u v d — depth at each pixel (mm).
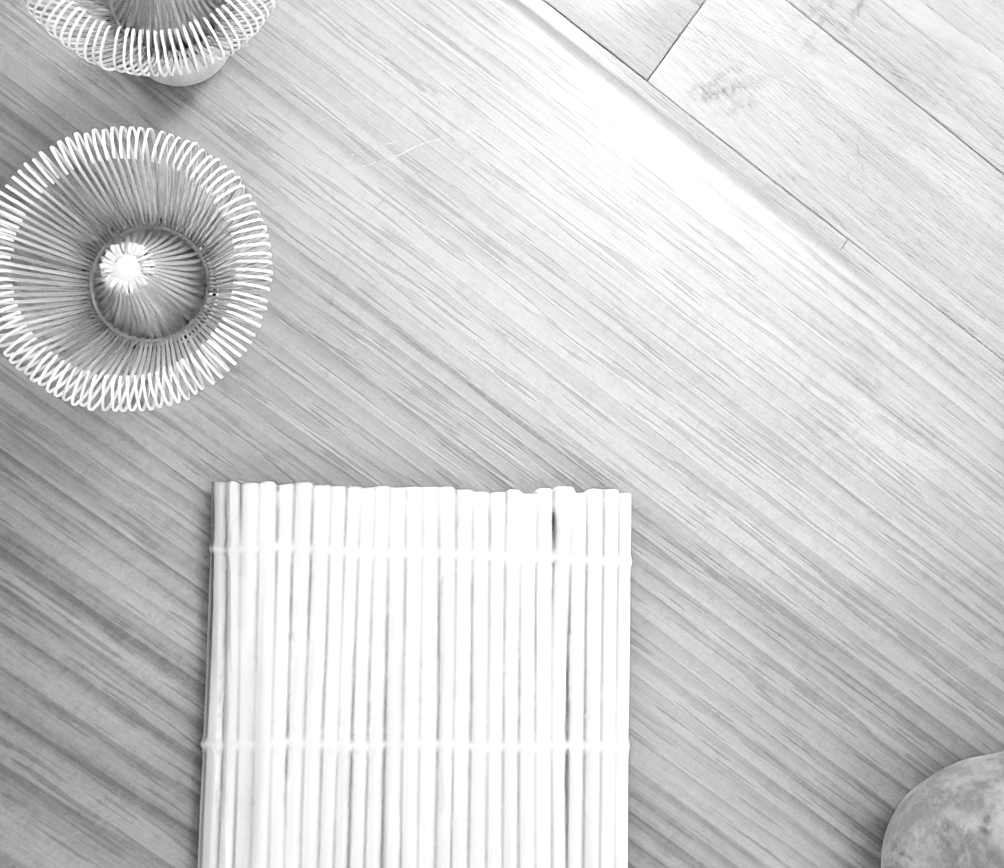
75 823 406
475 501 423
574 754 426
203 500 420
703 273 454
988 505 467
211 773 408
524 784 422
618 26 1546
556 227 446
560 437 441
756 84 1572
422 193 438
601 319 446
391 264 435
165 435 419
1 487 409
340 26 437
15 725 405
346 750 413
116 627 412
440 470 433
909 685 457
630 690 440
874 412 461
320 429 427
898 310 466
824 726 451
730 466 451
